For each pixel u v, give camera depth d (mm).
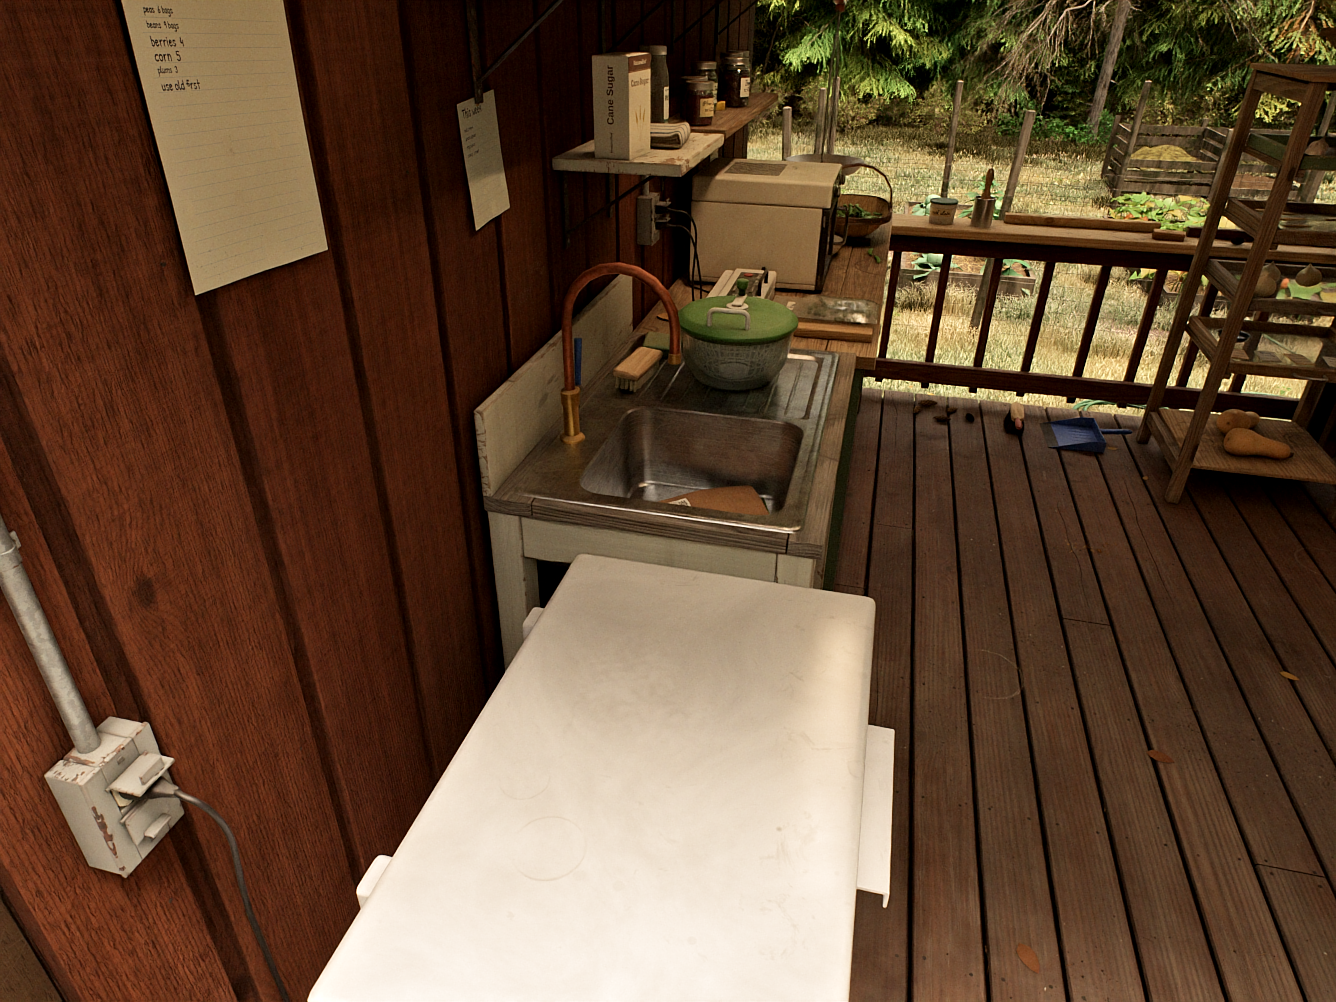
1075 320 7765
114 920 821
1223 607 2683
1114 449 3607
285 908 1094
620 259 2125
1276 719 2269
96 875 792
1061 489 3316
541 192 1588
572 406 1617
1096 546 2973
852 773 1014
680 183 2622
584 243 1855
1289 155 2618
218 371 873
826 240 2470
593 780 1002
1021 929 1751
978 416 3881
